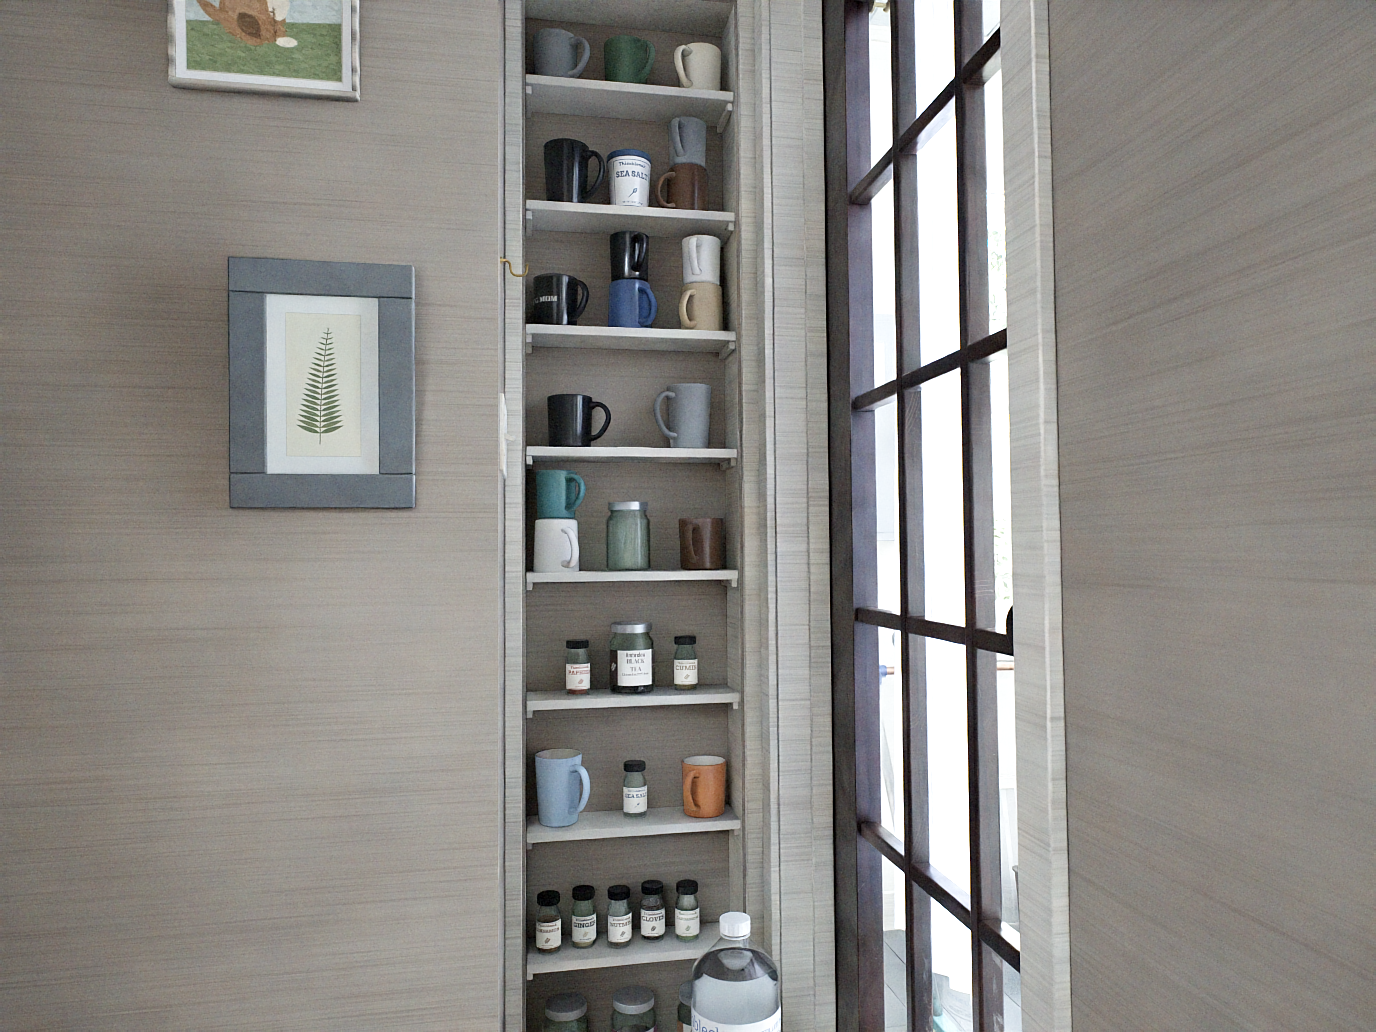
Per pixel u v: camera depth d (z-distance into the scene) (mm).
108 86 1183
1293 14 503
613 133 1732
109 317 1172
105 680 1155
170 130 1195
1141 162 628
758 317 1612
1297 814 501
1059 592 719
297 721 1195
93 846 1145
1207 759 567
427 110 1257
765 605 1566
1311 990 492
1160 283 609
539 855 1654
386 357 1204
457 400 1249
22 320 1153
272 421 1186
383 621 1220
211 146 1203
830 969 1530
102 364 1169
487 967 1228
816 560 1554
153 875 1156
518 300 1561
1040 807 724
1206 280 567
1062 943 708
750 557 1620
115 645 1159
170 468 1179
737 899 1651
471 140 1267
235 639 1185
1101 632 672
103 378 1168
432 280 1249
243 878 1176
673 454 1619
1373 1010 456
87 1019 1136
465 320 1256
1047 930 714
